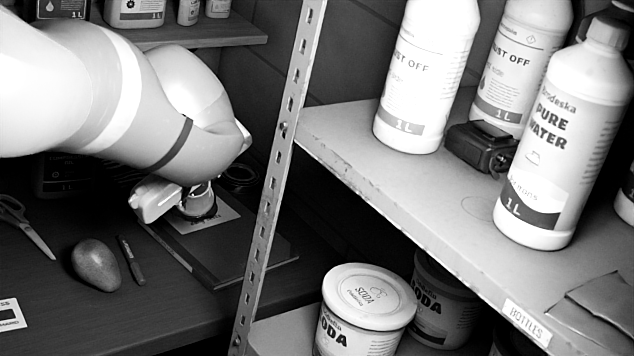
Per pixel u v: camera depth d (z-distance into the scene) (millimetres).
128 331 1303
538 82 1072
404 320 1108
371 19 1509
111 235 1508
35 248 1429
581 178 837
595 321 782
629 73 802
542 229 866
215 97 993
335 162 977
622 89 791
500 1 1278
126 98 823
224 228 1578
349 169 959
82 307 1328
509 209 880
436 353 1263
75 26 789
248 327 1181
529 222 866
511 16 1049
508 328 1146
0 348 1214
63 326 1281
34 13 1467
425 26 937
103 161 1675
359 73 1556
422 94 972
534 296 804
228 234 1564
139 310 1351
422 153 1014
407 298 1151
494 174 996
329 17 1600
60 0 1473
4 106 618
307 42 980
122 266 1439
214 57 1916
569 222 867
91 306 1334
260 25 1781
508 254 861
